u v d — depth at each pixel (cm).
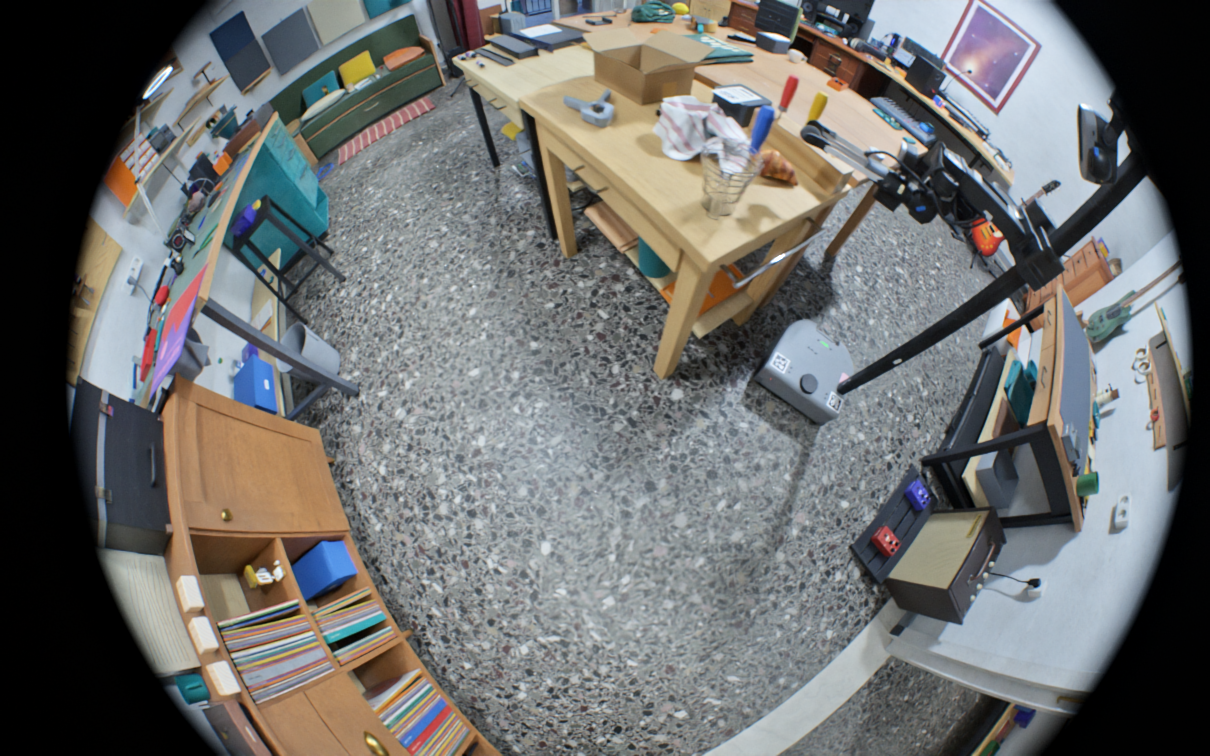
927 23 95.6
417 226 152.1
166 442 26.5
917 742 56.4
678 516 109.8
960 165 32.2
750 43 96.2
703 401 123.9
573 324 133.0
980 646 44.2
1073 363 53.7
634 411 122.0
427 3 165.6
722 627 95.5
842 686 81.5
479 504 108.5
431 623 90.6
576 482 112.9
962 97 121.7
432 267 142.3
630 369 127.3
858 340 135.3
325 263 123.9
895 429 121.2
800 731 74.3
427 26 191.9
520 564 102.1
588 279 140.4
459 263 142.9
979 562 63.5
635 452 117.1
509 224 151.1
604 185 72.2
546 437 117.8
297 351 109.6
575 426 119.5
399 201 160.3
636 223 71.0
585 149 63.9
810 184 62.8
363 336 129.3
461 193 160.2
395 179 168.7
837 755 64.9
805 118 72.2
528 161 150.3
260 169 83.4
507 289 138.1
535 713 80.1
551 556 103.7
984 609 55.7
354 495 105.1
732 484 113.8
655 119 68.7
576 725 79.0
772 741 73.6
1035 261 28.6
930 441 119.1
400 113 205.7
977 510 78.0
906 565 92.2
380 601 80.7
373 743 30.4
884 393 126.8
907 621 86.0
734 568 103.4
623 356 129.0
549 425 119.3
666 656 91.5
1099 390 50.1
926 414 123.7
